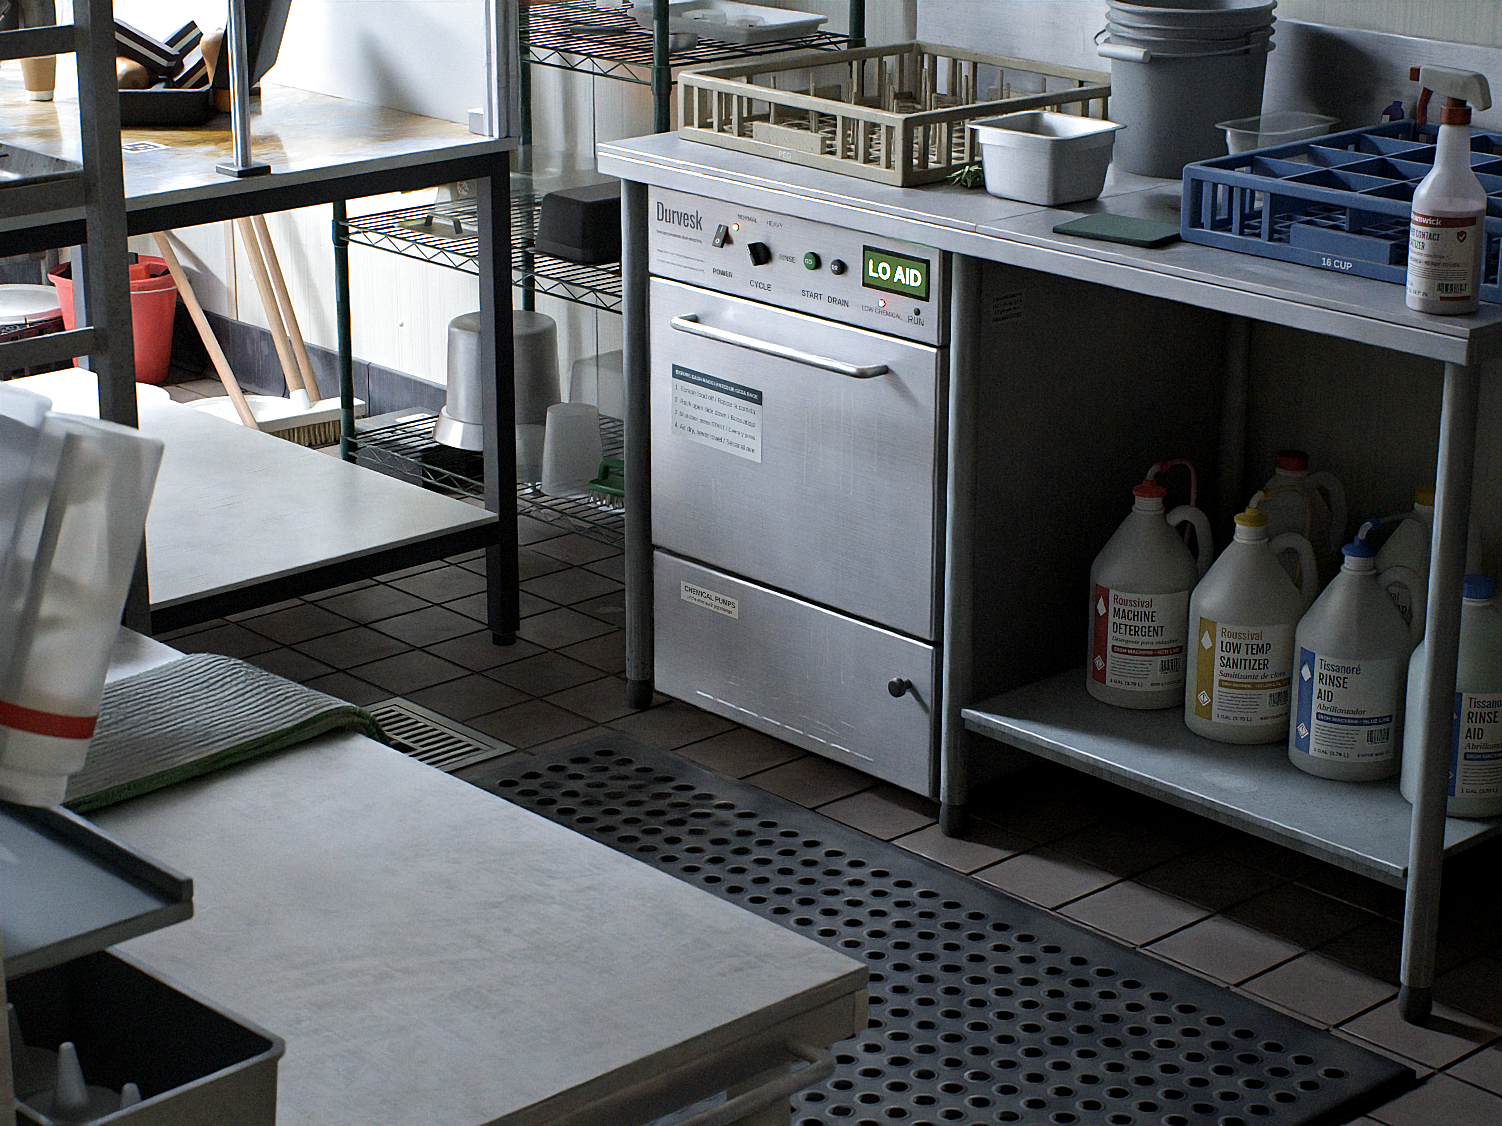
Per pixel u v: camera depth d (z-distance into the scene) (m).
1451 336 3.571
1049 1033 3.816
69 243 4.432
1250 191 4.054
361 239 6.346
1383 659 4.043
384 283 6.319
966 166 4.383
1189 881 4.279
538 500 5.970
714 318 4.583
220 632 5.245
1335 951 4.067
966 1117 3.612
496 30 4.862
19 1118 1.629
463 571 5.557
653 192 4.625
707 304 4.588
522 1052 1.845
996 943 4.061
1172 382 4.619
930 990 3.929
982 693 4.483
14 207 2.533
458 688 4.997
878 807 4.526
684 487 4.716
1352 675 4.046
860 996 1.959
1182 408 4.650
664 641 4.837
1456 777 3.962
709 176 4.459
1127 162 4.418
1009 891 4.247
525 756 4.720
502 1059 1.836
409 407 6.324
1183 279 3.847
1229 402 4.641
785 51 5.305
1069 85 4.816
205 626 5.273
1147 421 4.600
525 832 2.159
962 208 4.184
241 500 5.176
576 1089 1.804
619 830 4.414
